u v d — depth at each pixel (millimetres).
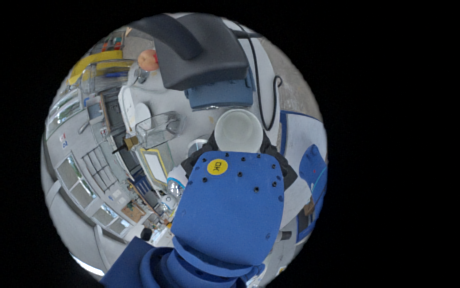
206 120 201
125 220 2169
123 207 2198
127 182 2372
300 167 92
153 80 197
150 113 293
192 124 230
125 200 2288
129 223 2283
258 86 72
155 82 200
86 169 1168
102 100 896
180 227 51
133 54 624
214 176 69
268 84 61
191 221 50
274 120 94
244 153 72
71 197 627
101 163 1580
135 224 2567
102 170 1616
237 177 57
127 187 2189
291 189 142
